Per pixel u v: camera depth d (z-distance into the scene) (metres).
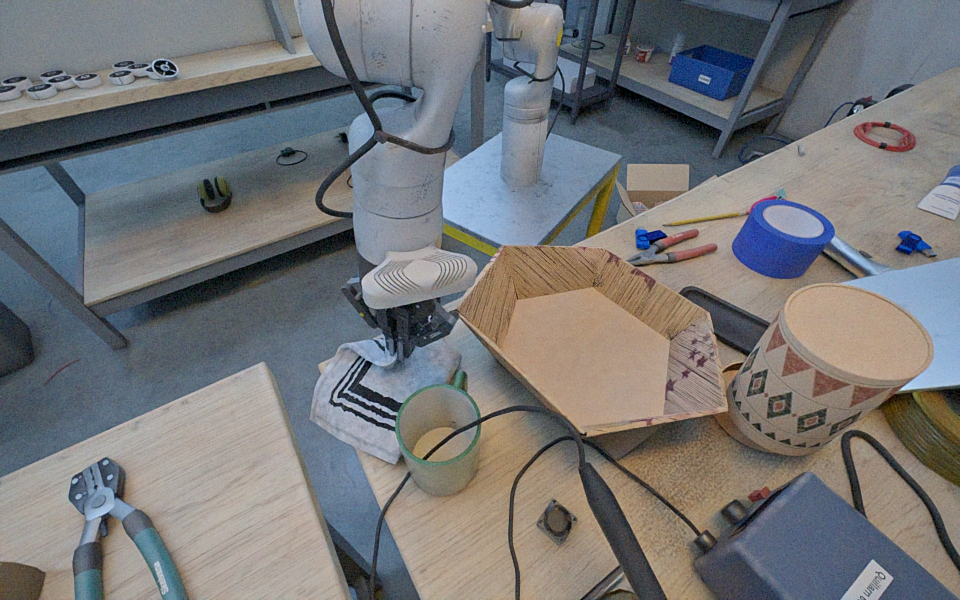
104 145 1.225
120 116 1.173
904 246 0.682
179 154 2.612
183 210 1.793
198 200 1.843
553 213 0.844
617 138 2.726
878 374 0.316
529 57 0.726
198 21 1.243
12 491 0.391
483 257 1.941
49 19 1.084
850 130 0.984
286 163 2.057
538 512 0.422
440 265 0.320
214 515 0.376
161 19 1.197
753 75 2.194
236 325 1.671
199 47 1.282
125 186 1.923
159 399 1.447
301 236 1.728
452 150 2.169
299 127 2.857
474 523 0.416
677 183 2.001
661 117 2.934
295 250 1.981
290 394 1.458
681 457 0.459
